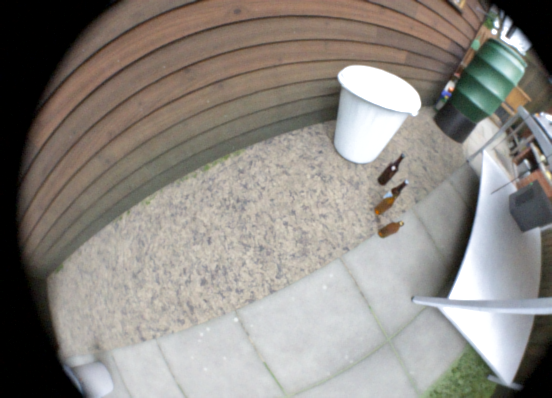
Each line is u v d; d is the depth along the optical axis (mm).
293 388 511
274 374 542
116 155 514
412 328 623
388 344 598
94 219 647
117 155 519
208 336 598
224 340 598
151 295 645
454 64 869
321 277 741
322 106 997
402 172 1006
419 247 800
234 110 750
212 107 673
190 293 678
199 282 705
